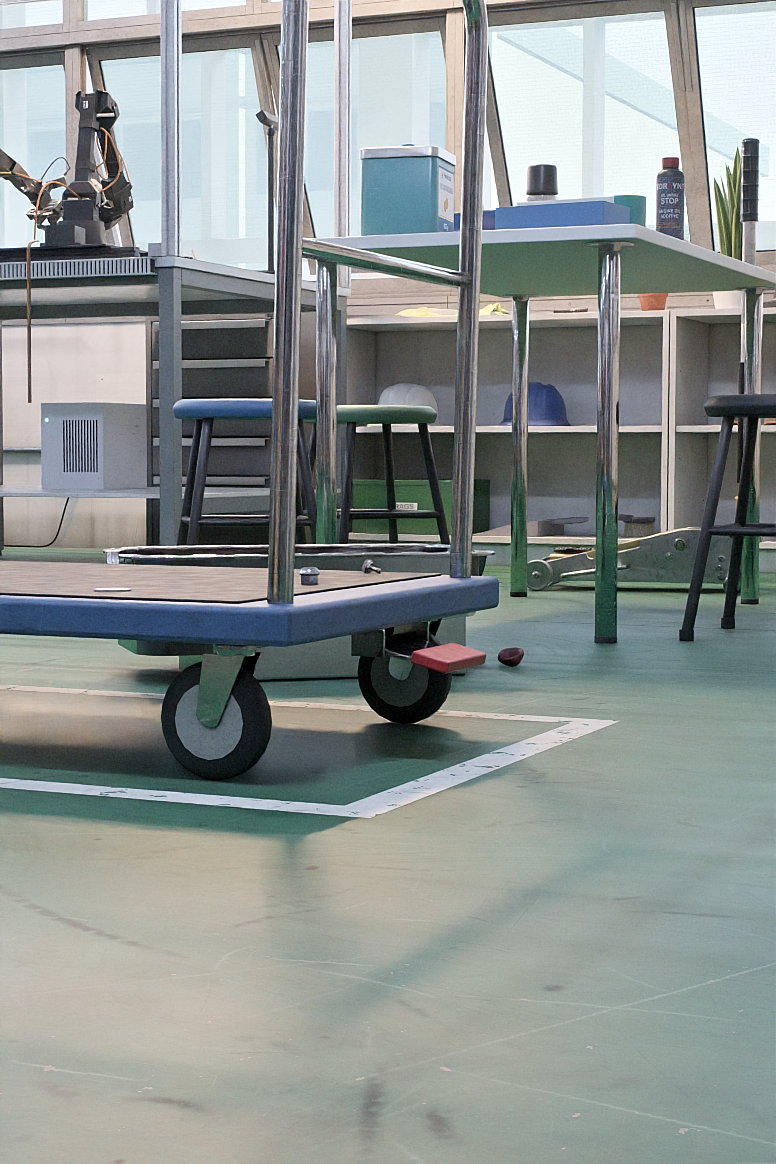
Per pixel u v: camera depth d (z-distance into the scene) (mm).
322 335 3862
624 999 1270
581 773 2170
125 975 1325
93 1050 1158
